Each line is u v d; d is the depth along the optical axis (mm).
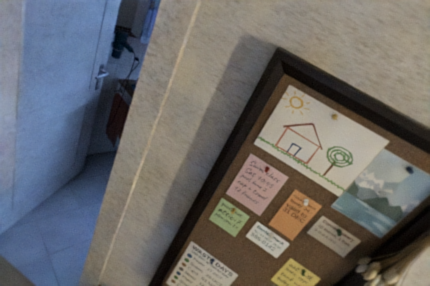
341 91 418
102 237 832
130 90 2182
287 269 599
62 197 2105
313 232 540
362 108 416
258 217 584
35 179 1768
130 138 645
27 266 1630
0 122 1264
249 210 587
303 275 573
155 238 765
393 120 404
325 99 450
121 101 2110
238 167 561
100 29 1638
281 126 492
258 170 544
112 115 2240
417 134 398
